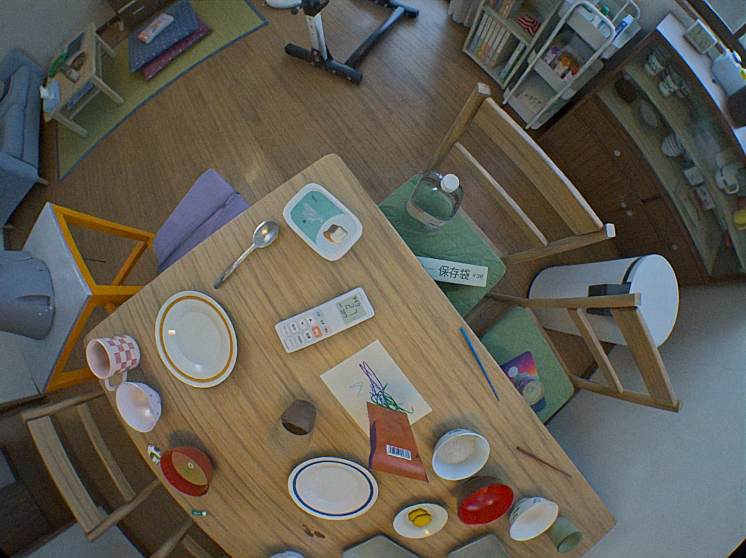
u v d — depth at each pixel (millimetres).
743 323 401
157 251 701
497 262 742
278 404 403
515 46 1370
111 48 1585
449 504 335
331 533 310
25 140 1062
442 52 1509
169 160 1287
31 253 446
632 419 564
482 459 329
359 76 1360
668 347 678
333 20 1579
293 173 1272
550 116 1283
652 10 646
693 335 598
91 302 451
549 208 1242
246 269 474
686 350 582
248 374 417
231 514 310
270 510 323
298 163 1287
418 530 305
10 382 606
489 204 1243
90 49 1124
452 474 323
